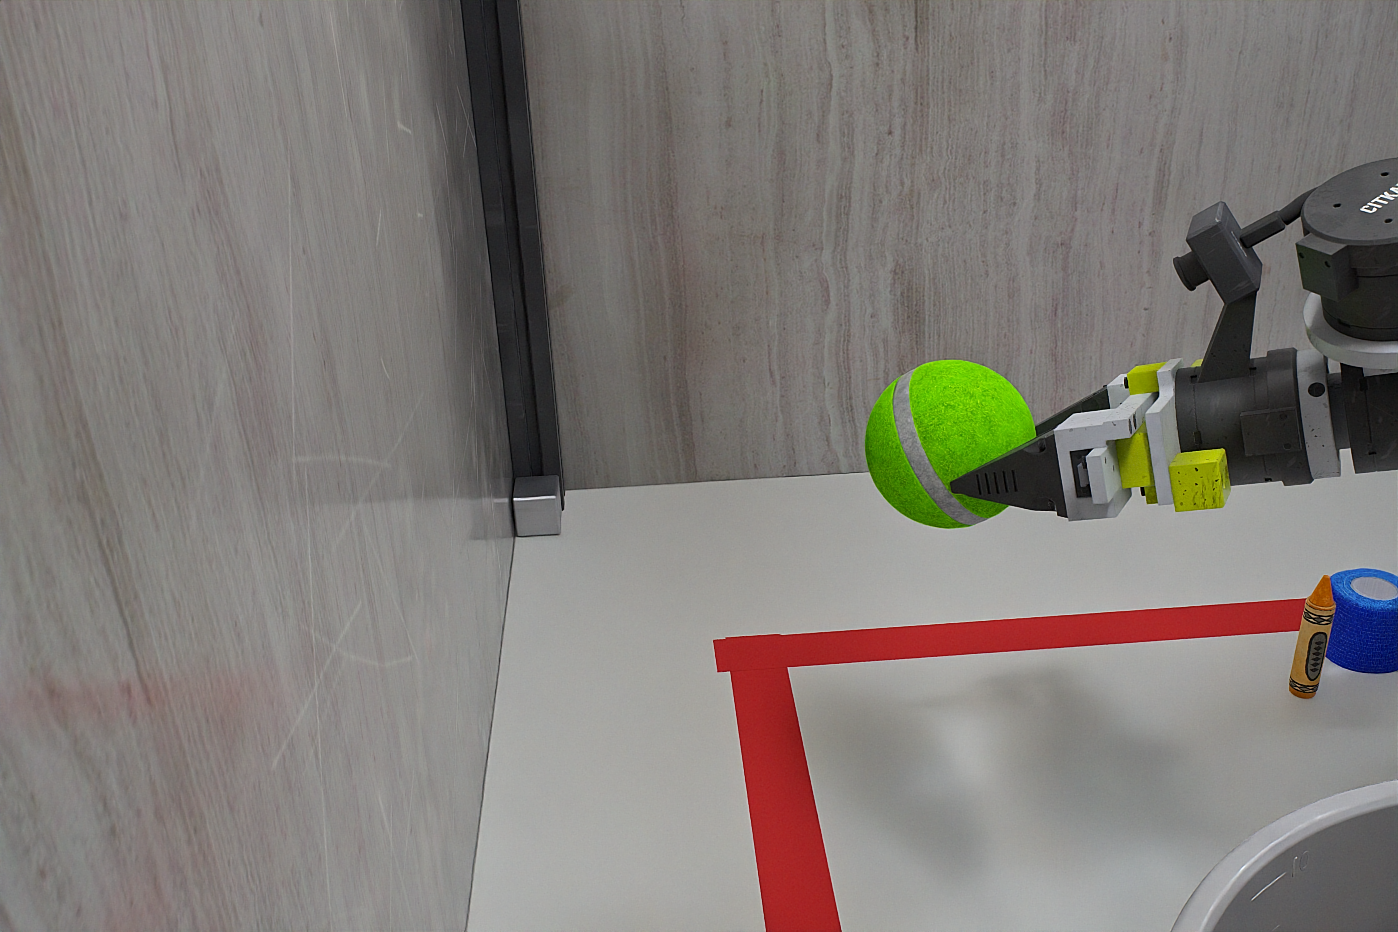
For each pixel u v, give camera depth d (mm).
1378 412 549
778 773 796
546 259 1048
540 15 966
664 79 992
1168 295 1098
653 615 958
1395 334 518
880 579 992
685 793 783
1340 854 405
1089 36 999
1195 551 1013
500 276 1011
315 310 450
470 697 764
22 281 236
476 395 878
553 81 987
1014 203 1054
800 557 1025
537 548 1052
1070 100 1020
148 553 287
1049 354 1115
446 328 758
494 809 776
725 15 974
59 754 239
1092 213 1062
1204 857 721
